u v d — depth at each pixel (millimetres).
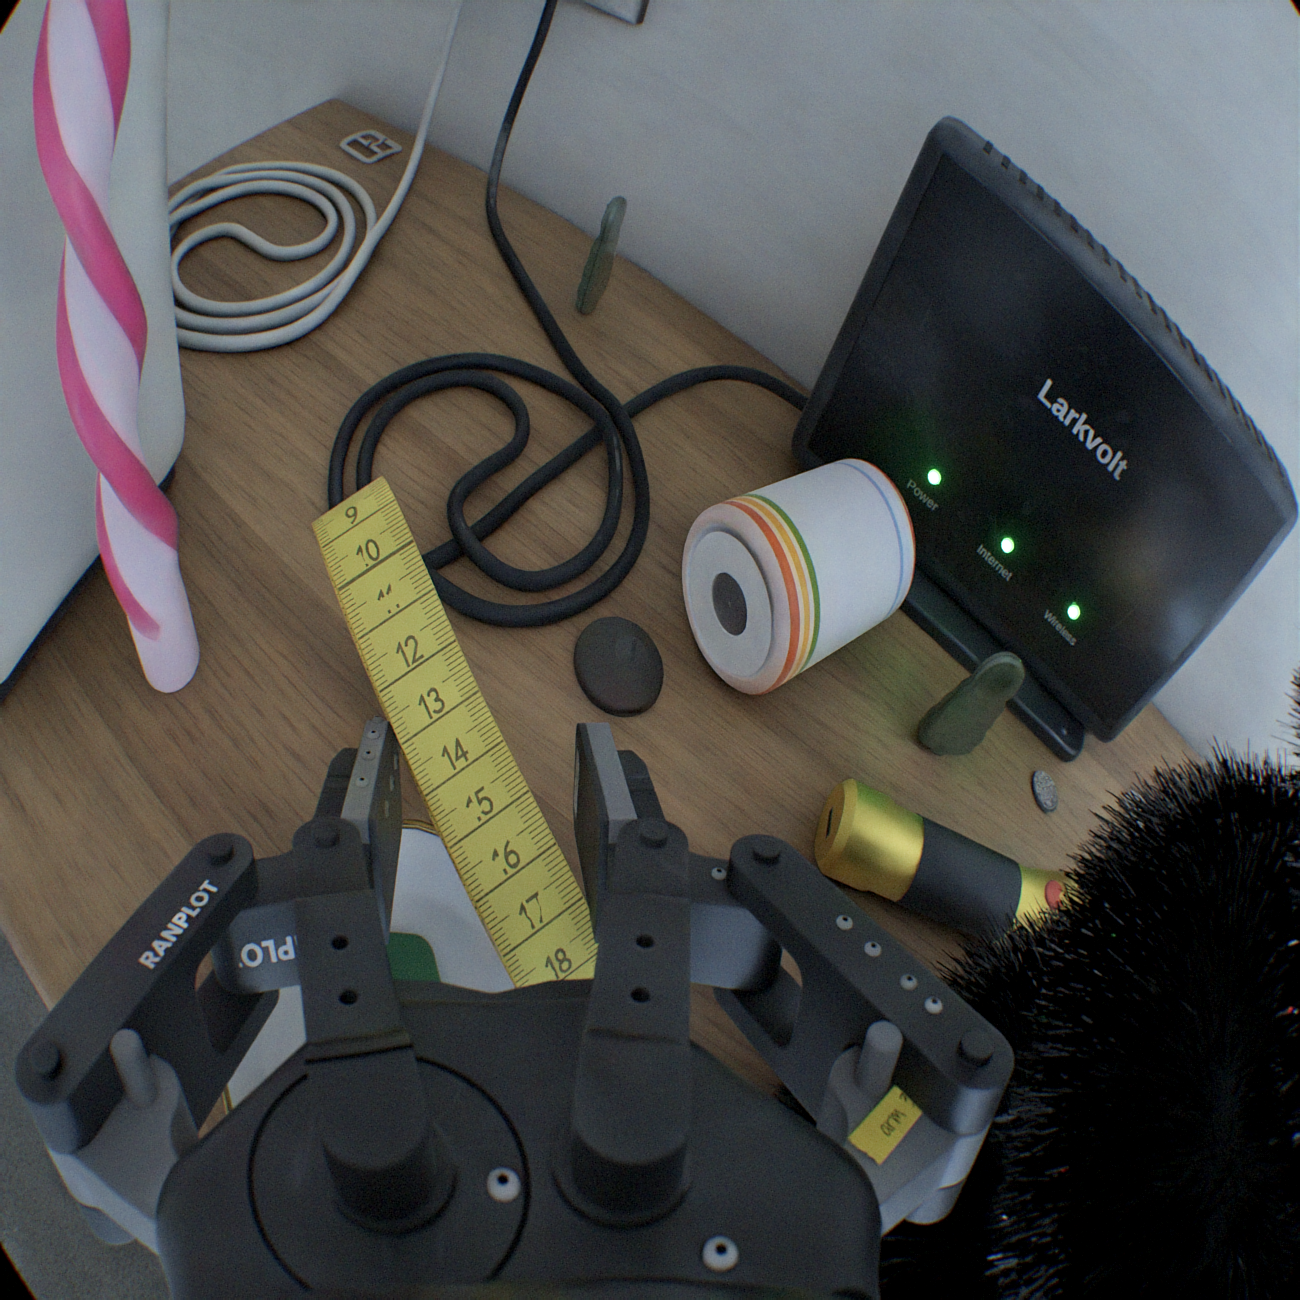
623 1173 63
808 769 264
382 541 153
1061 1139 82
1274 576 289
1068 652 297
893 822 229
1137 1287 61
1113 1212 71
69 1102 56
